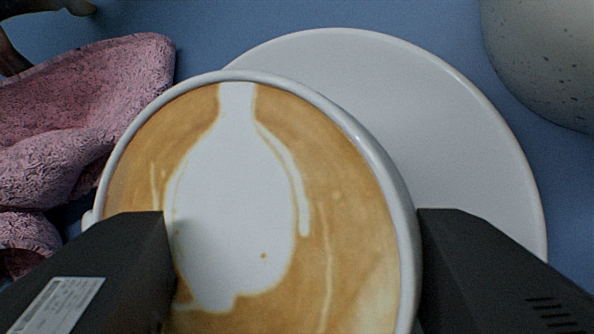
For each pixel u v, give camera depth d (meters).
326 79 0.152
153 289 0.092
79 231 0.230
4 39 0.172
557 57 0.082
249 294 0.098
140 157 0.116
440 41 0.145
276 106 0.097
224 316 0.101
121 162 0.119
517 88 0.120
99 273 0.080
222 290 0.102
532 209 0.114
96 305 0.072
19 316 0.070
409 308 0.079
